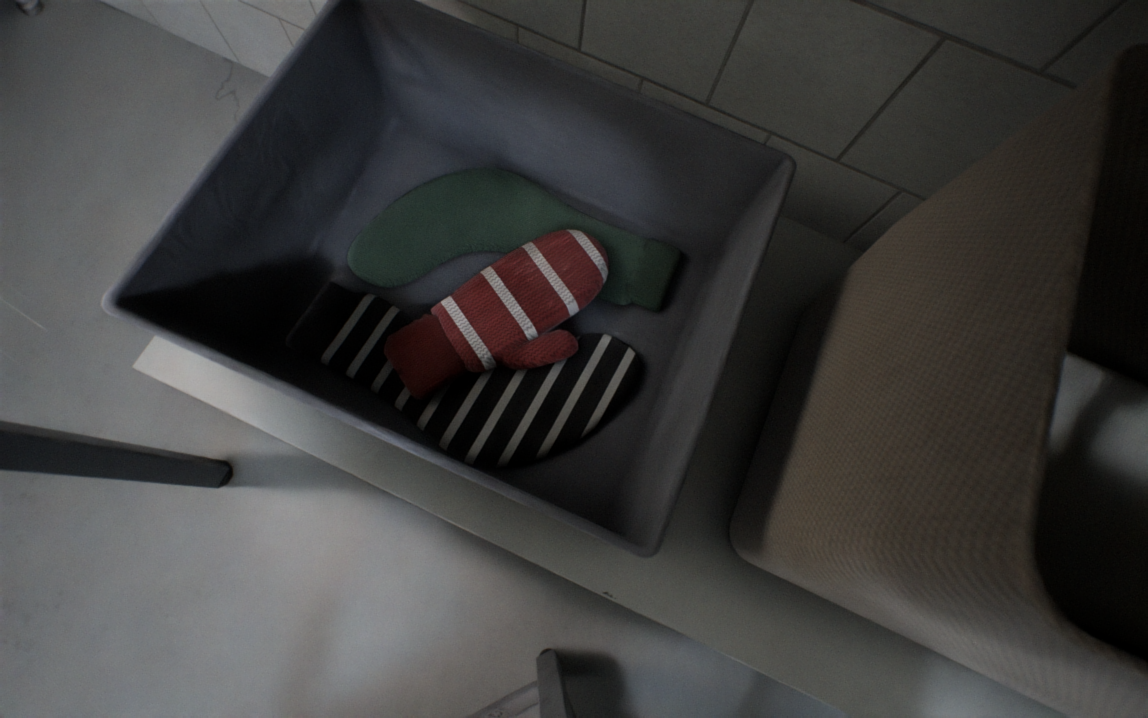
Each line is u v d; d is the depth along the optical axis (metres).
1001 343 0.266
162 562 0.692
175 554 0.696
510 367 0.540
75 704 0.646
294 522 0.716
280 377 0.540
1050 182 0.285
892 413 0.327
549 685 0.543
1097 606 0.370
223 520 0.711
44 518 0.697
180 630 0.673
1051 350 0.233
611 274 0.584
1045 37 0.392
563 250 0.560
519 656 0.692
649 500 0.428
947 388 0.289
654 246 0.598
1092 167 0.260
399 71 0.560
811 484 0.385
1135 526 0.401
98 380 0.748
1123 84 0.304
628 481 0.536
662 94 0.583
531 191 0.605
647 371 0.569
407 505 0.732
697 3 0.477
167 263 0.415
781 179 0.457
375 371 0.538
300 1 0.699
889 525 0.285
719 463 0.552
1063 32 0.385
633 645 0.704
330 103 0.517
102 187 0.826
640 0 0.497
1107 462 0.412
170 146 0.853
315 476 0.734
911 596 0.275
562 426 0.536
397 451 0.533
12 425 0.435
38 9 0.897
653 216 0.605
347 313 0.552
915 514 0.270
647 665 0.699
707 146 0.478
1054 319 0.241
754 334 0.593
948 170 0.517
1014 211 0.302
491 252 0.594
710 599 0.516
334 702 0.664
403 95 0.593
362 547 0.714
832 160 0.564
